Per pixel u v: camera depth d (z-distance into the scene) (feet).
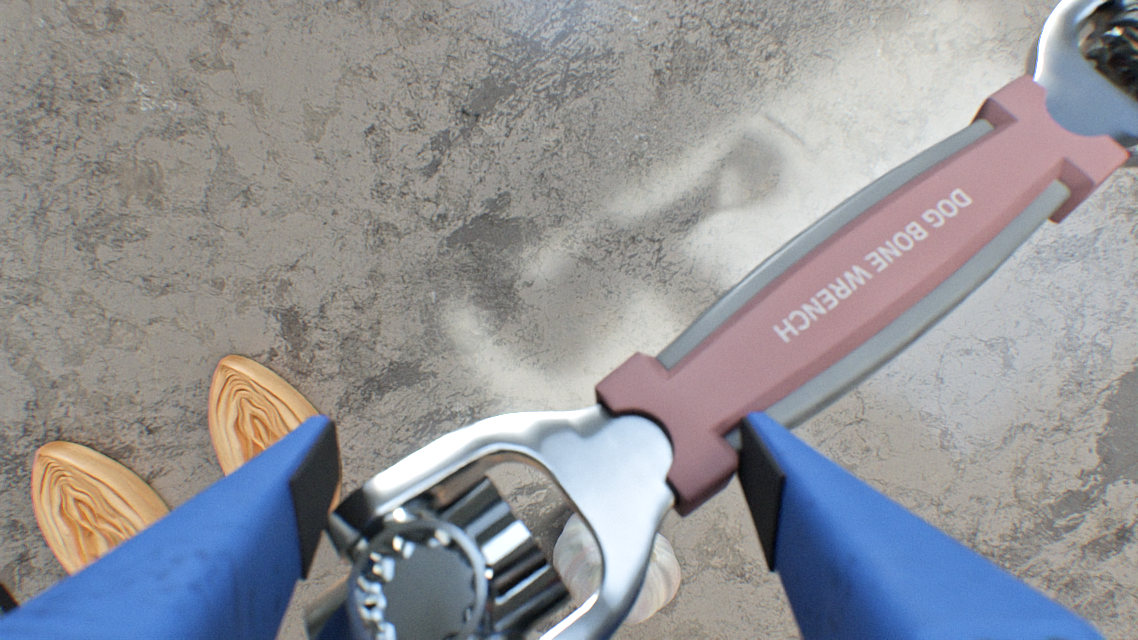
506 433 0.505
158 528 0.349
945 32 1.247
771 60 1.245
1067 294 1.297
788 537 0.412
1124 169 1.278
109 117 1.228
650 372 0.505
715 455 0.482
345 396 1.284
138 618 0.287
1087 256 1.292
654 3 1.231
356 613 0.415
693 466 0.481
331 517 0.477
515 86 1.239
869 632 0.312
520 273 1.270
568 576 1.182
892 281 0.520
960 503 1.331
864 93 1.254
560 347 1.285
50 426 1.276
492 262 1.267
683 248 1.273
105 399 1.274
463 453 0.494
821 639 0.364
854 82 1.252
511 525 0.452
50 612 0.289
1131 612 1.360
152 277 1.255
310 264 1.260
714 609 1.340
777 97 1.251
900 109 1.258
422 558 0.446
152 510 1.247
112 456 1.284
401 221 1.256
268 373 1.249
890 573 0.320
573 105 1.244
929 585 0.310
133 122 1.229
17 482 1.285
